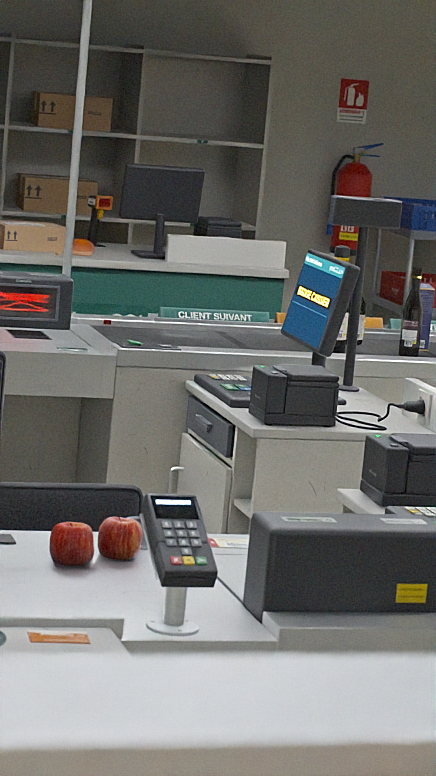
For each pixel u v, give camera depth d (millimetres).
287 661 934
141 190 7319
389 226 5526
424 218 9301
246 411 5135
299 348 5884
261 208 9606
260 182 9160
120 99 9282
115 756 811
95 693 865
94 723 827
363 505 4190
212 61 9391
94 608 3059
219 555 3441
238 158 9498
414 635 3041
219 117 9451
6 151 8811
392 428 5084
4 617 2856
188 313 6086
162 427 5531
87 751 807
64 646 2786
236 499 5133
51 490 3697
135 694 868
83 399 5825
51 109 8903
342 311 5206
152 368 5493
